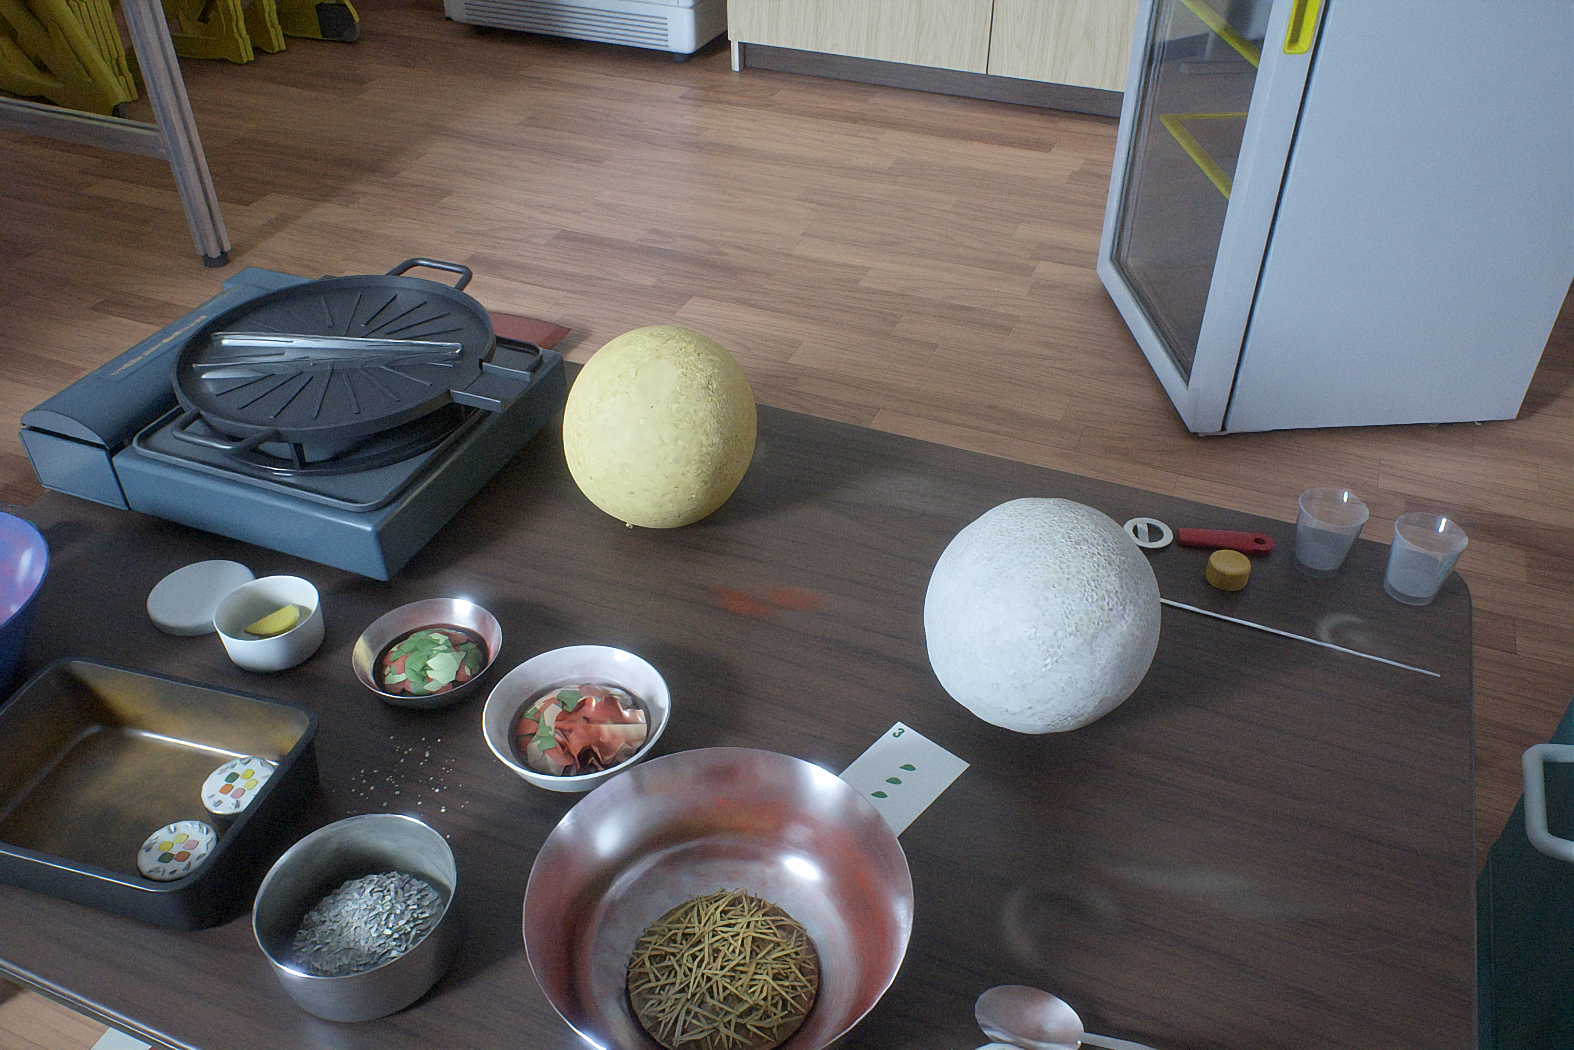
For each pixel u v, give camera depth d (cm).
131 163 247.7
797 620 93.9
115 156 250.5
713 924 70.2
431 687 85.9
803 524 103.1
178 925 71.7
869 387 182.6
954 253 217.2
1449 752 83.8
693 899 72.6
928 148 254.9
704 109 272.1
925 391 181.8
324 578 97.6
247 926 73.0
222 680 88.8
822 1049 59.1
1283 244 154.4
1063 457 168.7
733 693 87.9
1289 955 71.7
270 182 240.5
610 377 93.8
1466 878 75.9
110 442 99.1
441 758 83.2
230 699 80.3
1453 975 70.7
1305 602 95.6
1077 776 82.1
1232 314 159.8
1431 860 76.9
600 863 72.0
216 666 89.9
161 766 82.4
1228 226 155.2
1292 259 155.7
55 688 82.5
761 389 182.1
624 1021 67.8
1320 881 75.7
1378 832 78.6
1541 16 139.9
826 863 73.6
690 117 268.3
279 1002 69.2
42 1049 102.1
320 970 68.7
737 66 291.5
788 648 91.5
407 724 85.5
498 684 83.9
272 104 273.9
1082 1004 69.3
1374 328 162.6
